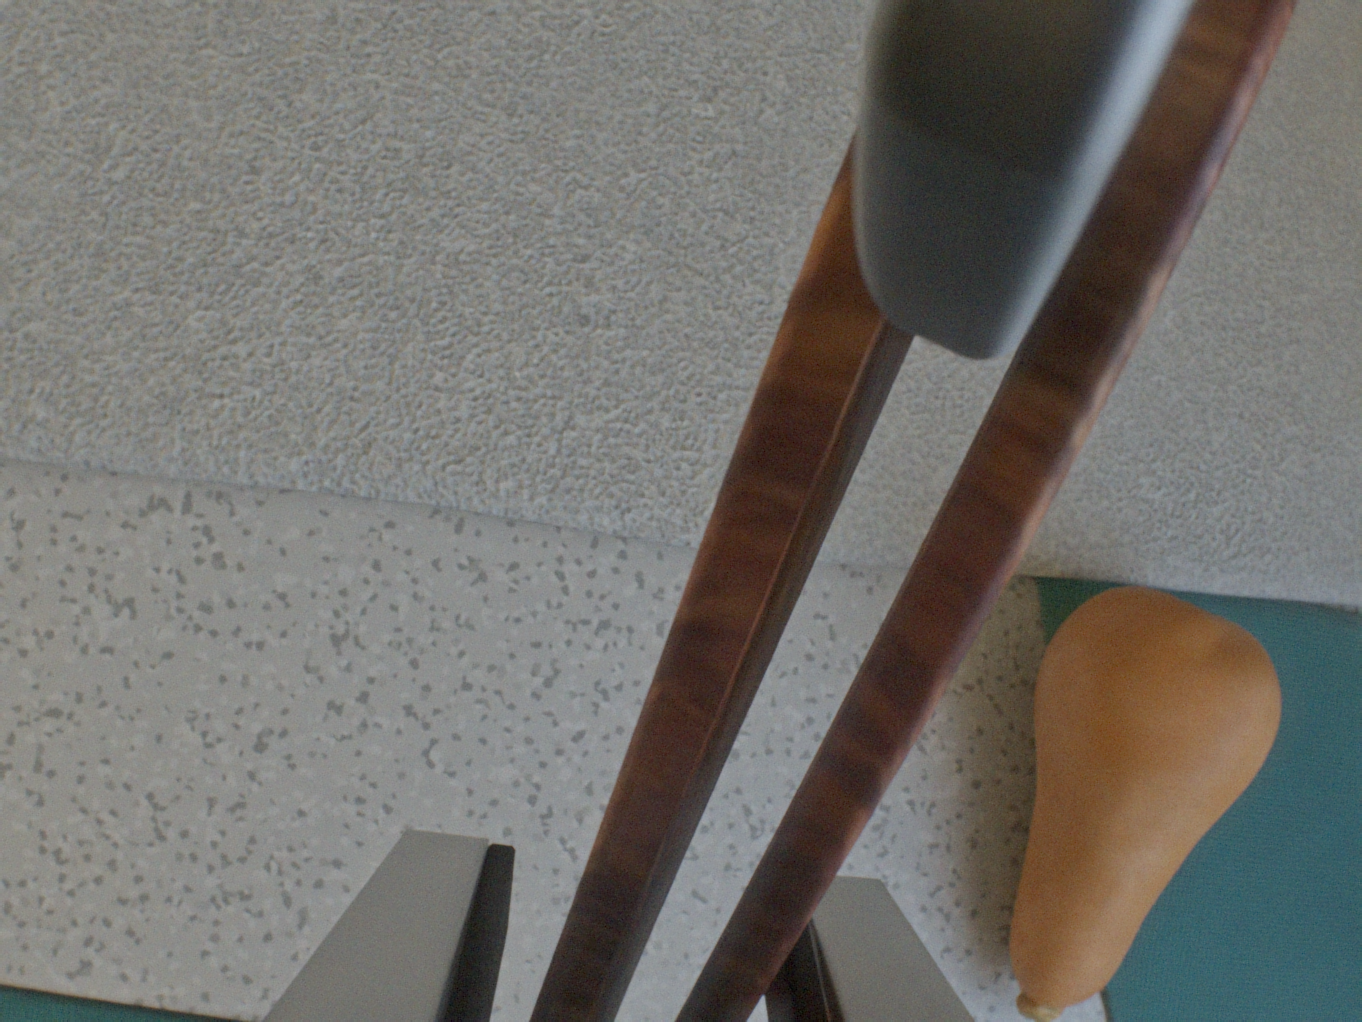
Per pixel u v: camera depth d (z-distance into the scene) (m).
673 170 0.419
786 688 0.411
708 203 0.420
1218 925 0.433
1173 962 0.428
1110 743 0.373
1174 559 0.439
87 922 0.356
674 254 0.416
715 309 0.416
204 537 0.377
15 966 0.350
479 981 0.088
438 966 0.084
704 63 0.426
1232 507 0.449
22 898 0.353
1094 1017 0.422
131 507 0.373
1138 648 0.373
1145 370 0.448
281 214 0.389
